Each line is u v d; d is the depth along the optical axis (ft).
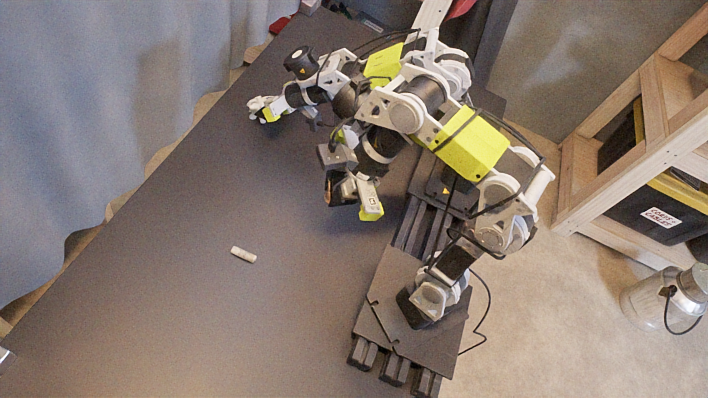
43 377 2.205
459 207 3.351
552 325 6.191
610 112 7.413
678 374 6.357
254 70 3.764
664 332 6.702
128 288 2.544
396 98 1.745
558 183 7.837
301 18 4.324
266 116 3.097
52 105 1.883
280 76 3.814
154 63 2.469
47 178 2.149
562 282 6.656
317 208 3.202
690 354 6.617
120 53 2.185
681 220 6.474
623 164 6.032
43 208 2.232
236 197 3.061
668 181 6.011
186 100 3.003
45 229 2.250
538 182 1.771
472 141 1.755
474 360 5.574
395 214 3.373
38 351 2.258
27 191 2.031
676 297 5.991
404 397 2.659
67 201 2.370
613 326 6.486
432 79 1.816
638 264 7.324
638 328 6.592
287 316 2.720
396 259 2.982
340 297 2.885
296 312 2.749
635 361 6.265
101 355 2.328
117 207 5.318
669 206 6.350
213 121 3.354
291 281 2.849
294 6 4.255
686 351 6.626
